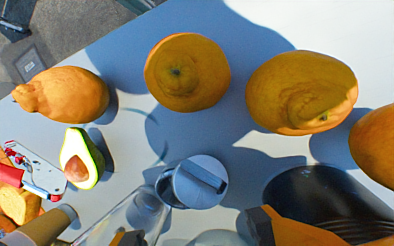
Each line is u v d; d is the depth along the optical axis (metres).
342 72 0.078
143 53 0.164
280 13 0.124
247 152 0.169
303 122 0.076
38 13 1.215
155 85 0.104
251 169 0.174
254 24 0.132
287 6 0.122
